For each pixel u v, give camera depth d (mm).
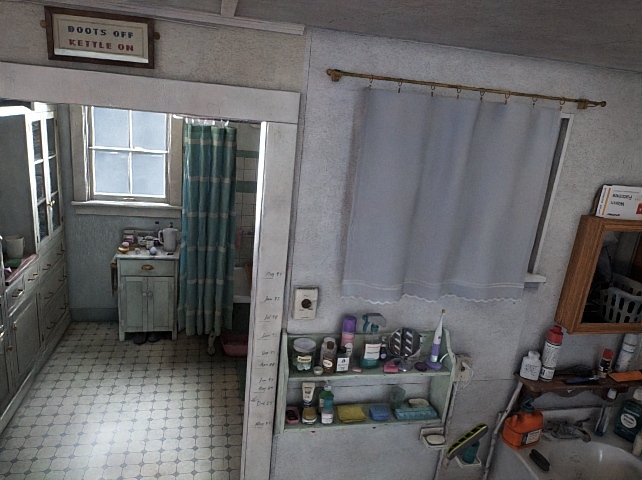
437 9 1078
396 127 1562
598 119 1809
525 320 2025
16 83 1348
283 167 1585
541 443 2094
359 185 1608
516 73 1683
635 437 2093
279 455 1961
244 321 3950
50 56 1349
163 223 4242
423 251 1757
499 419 2140
